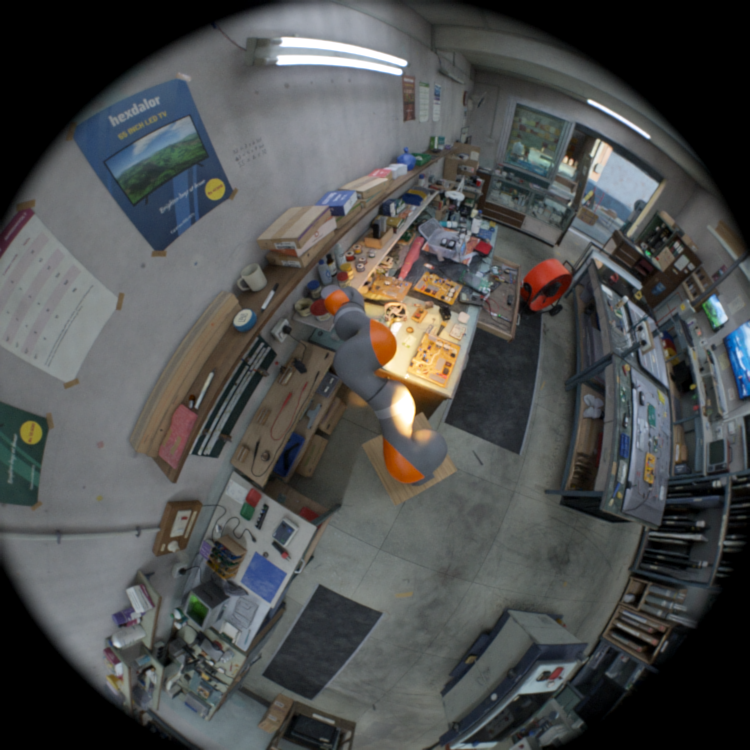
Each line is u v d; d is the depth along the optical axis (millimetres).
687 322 1221
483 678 720
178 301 536
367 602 1423
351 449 1920
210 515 1035
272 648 1213
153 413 514
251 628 811
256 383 1095
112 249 263
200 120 216
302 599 1451
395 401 695
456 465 1795
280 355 1204
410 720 708
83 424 324
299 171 650
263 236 655
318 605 1425
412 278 1512
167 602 687
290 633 1299
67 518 239
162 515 681
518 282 1518
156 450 548
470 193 2211
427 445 731
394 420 706
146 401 542
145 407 525
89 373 322
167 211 344
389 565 1543
